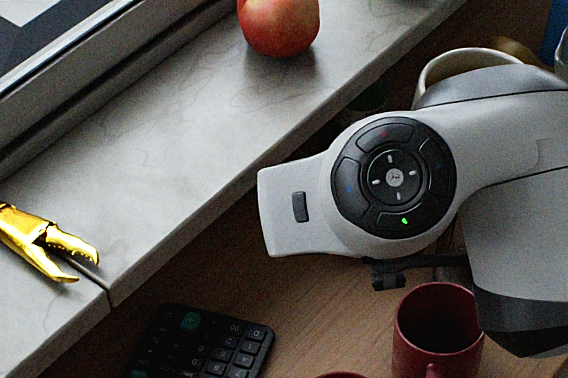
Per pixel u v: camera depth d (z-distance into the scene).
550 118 0.630
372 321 1.037
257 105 1.036
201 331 1.015
